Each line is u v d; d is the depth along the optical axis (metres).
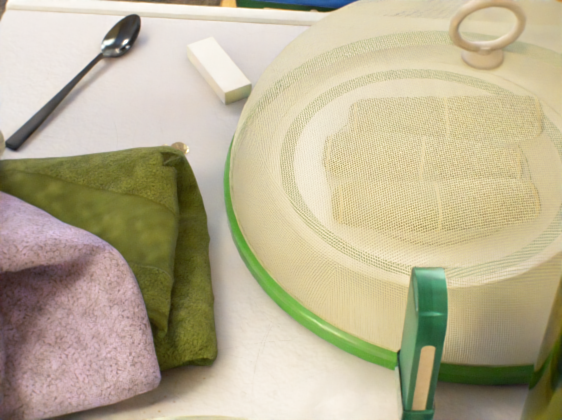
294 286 0.616
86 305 0.583
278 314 0.632
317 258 0.662
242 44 0.809
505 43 0.617
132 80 0.780
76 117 0.752
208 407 0.588
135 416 0.584
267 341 0.618
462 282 0.567
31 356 0.569
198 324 0.599
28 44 0.809
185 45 0.808
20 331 0.578
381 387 0.597
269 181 0.683
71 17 0.833
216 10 0.837
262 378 0.601
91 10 0.840
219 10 0.837
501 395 0.593
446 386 0.597
